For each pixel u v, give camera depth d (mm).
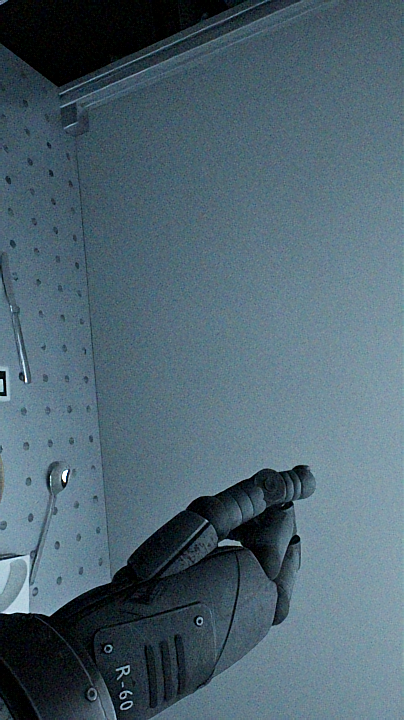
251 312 845
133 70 922
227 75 888
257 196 852
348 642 753
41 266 883
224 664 189
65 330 914
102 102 987
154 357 917
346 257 785
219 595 187
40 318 863
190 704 851
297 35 838
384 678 730
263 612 196
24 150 887
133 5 1433
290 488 228
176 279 907
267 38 860
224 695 828
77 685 149
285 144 836
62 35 1536
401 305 748
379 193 770
